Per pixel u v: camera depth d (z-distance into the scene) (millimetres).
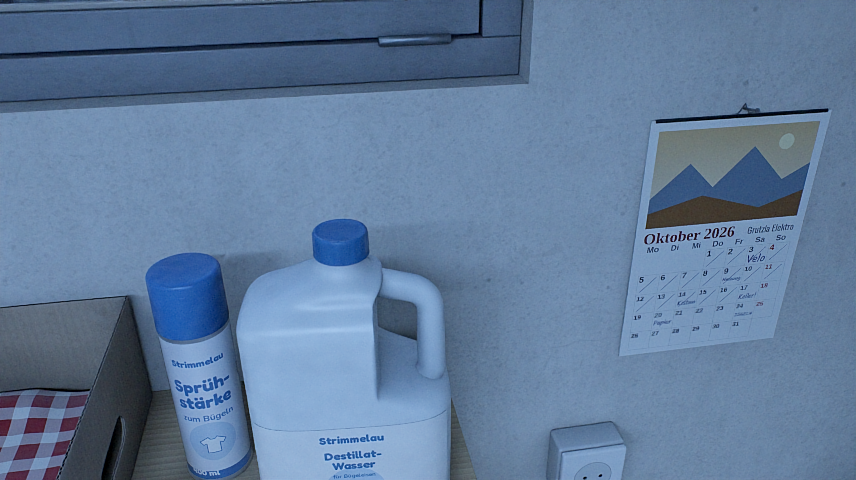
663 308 846
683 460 989
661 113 730
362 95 665
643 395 916
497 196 741
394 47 679
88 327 712
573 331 845
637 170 757
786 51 723
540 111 705
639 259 807
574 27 671
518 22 690
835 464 1056
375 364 538
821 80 747
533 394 880
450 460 681
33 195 652
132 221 681
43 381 731
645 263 811
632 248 804
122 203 671
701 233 806
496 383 861
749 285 854
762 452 1012
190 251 707
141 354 734
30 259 681
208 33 643
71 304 697
